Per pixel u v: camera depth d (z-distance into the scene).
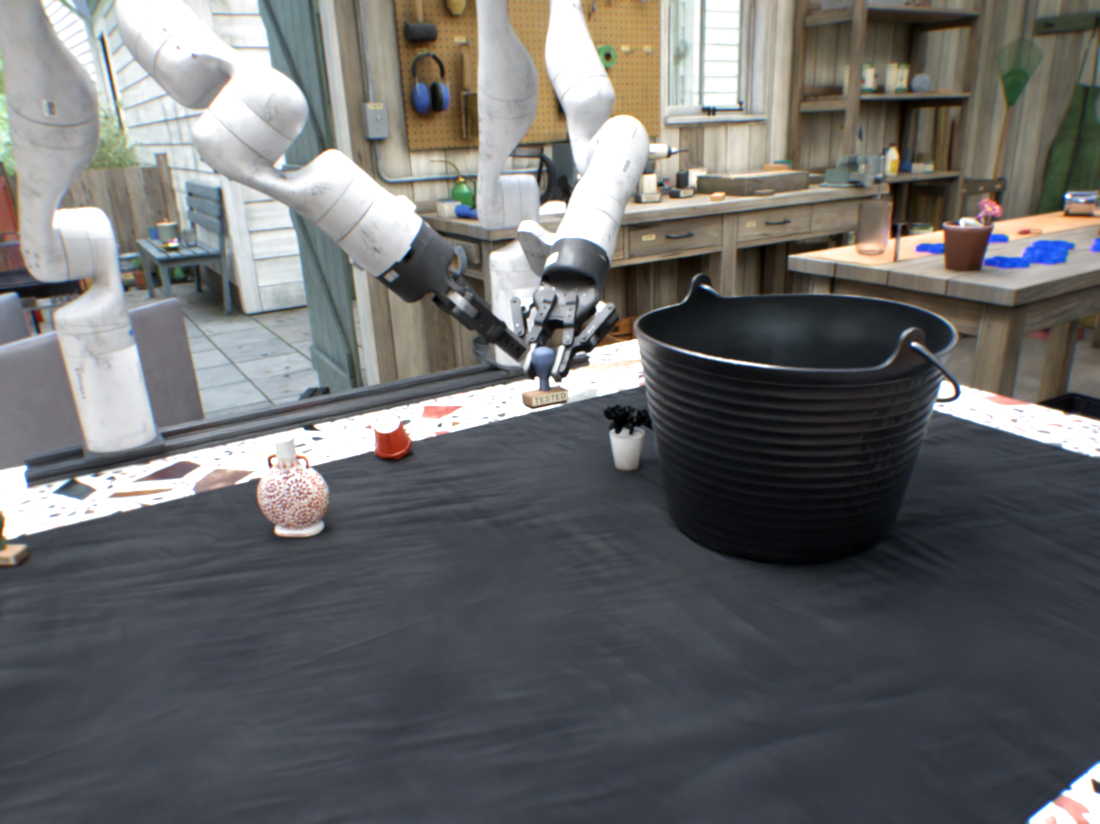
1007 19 4.500
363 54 2.705
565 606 0.778
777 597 0.779
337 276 3.099
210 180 5.675
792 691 0.651
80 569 0.880
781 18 3.627
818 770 0.571
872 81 3.577
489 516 0.964
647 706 0.641
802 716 0.623
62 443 2.057
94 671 0.709
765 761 0.581
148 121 7.586
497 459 1.127
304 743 0.616
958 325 1.724
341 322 3.196
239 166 0.703
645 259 2.815
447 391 1.402
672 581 0.813
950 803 0.539
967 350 4.129
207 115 0.696
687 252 2.909
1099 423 1.170
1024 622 0.725
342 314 3.154
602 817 0.540
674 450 0.848
